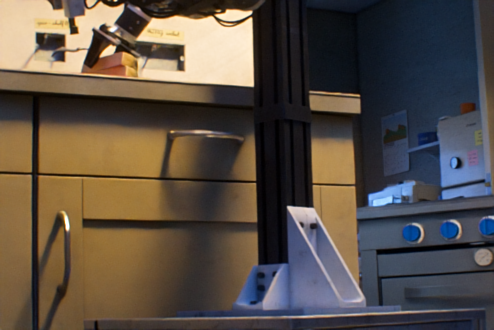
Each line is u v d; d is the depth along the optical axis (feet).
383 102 21.927
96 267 5.474
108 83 5.591
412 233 11.156
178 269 5.684
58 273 5.358
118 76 5.622
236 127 5.968
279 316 4.358
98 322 4.727
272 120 4.984
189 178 5.787
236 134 5.831
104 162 5.574
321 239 4.931
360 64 22.867
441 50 20.065
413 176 20.764
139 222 5.626
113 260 5.523
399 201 18.458
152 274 5.611
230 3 4.640
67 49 7.064
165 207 5.692
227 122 5.947
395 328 4.446
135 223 5.615
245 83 7.843
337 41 22.816
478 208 10.772
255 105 5.071
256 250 5.917
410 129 20.943
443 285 10.985
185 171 5.780
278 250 4.871
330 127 6.253
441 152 16.322
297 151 4.974
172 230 5.706
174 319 4.381
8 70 5.343
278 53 5.003
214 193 5.839
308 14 22.591
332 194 6.184
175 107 5.816
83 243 5.463
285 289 4.778
